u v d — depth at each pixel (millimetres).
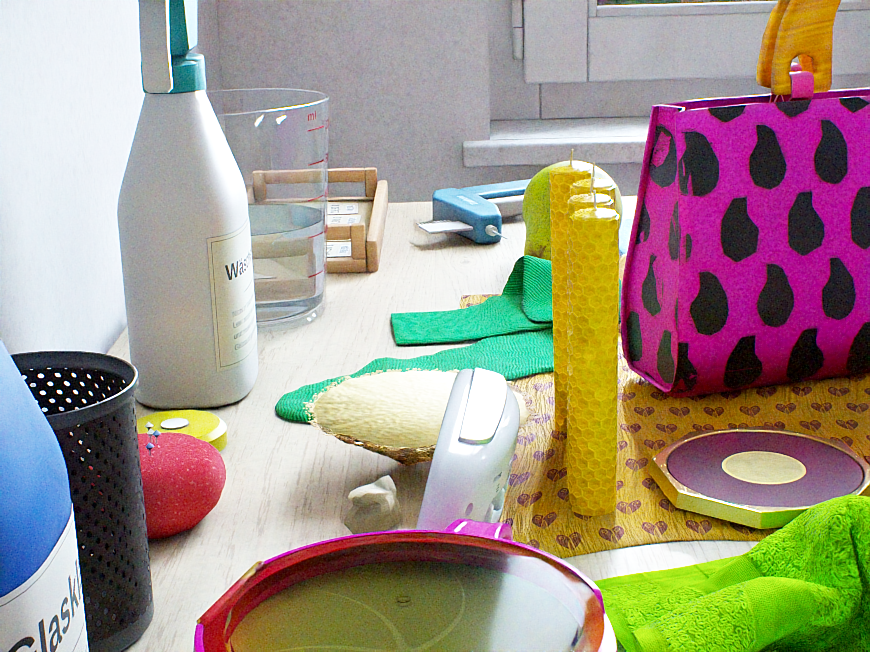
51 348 827
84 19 925
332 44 1492
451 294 1003
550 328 902
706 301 749
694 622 456
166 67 724
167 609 563
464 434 489
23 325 773
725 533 614
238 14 1483
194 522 630
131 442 523
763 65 767
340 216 1221
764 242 757
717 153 745
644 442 719
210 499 626
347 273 1068
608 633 394
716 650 449
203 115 765
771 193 756
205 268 761
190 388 778
